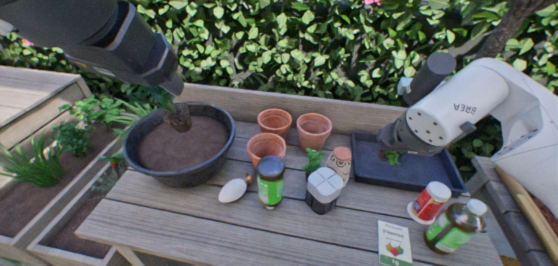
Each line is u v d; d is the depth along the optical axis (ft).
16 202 3.422
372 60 4.299
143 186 2.394
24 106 3.881
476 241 1.980
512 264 3.518
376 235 2.017
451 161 2.462
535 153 0.855
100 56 0.726
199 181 2.315
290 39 4.382
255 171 2.537
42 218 3.139
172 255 1.901
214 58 4.846
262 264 1.849
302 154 2.721
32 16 0.513
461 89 0.978
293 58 4.753
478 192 3.089
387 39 4.064
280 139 2.435
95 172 3.840
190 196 2.308
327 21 4.042
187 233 2.033
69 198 3.466
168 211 2.221
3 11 0.490
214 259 1.876
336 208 2.210
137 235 2.020
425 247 1.942
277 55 4.475
